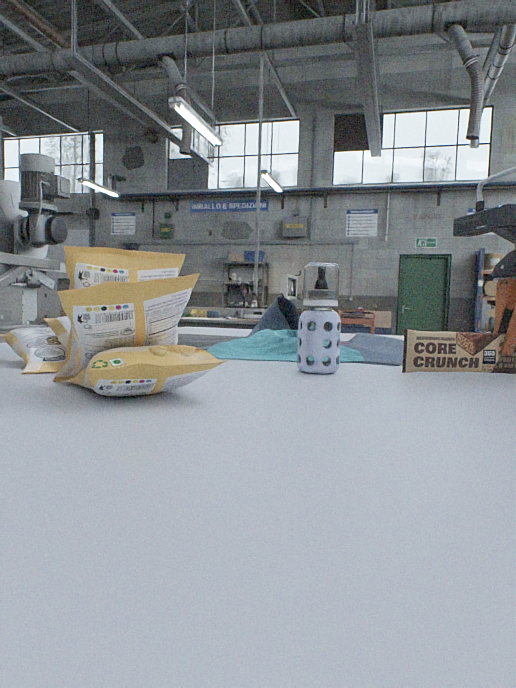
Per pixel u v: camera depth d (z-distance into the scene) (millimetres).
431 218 9803
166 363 426
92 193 11666
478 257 9522
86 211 11501
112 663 122
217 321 4339
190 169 11144
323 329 647
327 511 217
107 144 11538
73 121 11730
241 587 156
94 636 132
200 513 211
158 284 439
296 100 10342
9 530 190
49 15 9098
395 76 9808
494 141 9424
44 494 226
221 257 10991
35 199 1914
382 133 10028
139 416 386
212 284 11087
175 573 163
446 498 236
